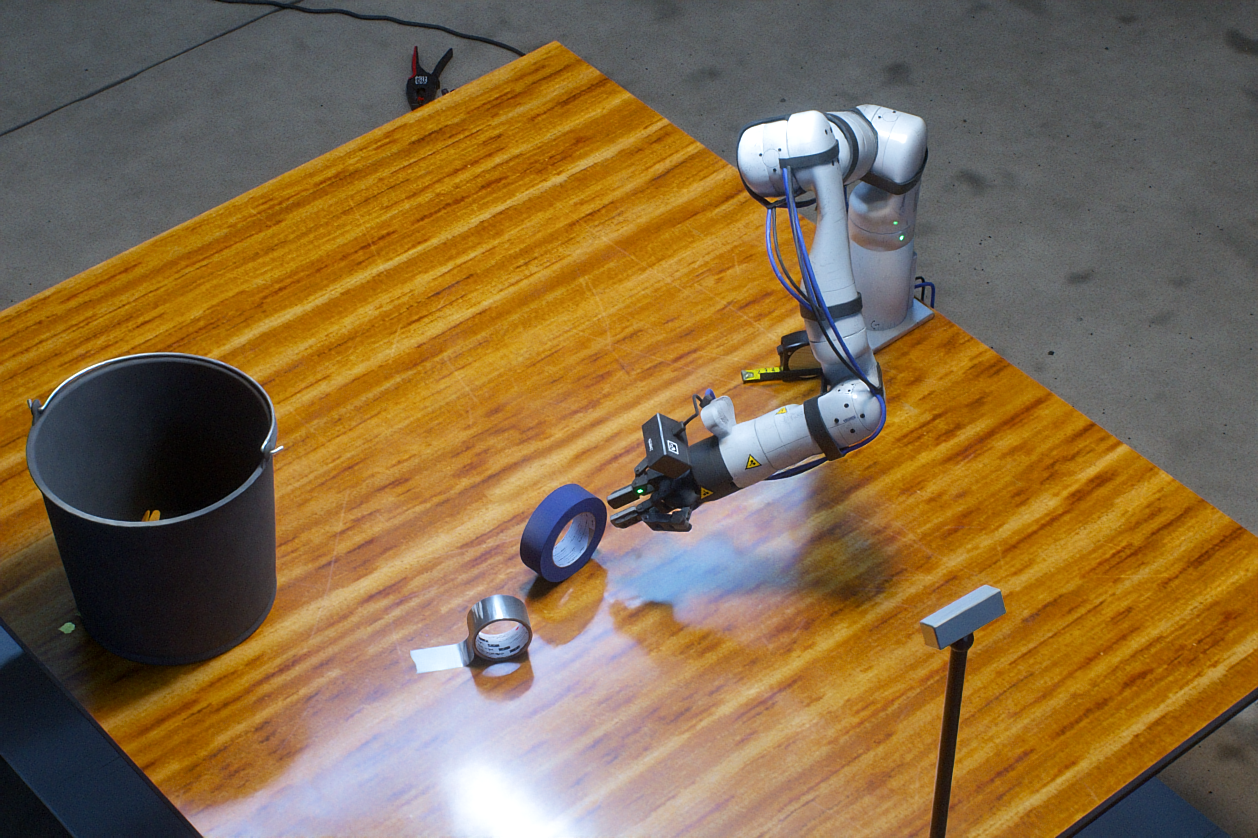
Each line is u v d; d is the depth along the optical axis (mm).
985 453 3629
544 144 4116
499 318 3829
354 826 3182
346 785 3226
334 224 3980
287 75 5451
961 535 3520
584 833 3173
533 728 3288
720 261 3917
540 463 3618
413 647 3383
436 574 3473
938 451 3632
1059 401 3702
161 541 3194
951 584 3457
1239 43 5514
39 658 3373
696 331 3808
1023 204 5148
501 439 3652
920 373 3744
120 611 3295
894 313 3779
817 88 5415
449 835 3172
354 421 3678
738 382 3732
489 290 3873
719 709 3308
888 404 3699
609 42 5529
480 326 3817
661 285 3880
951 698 2880
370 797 3213
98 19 5589
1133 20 5574
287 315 3835
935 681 3340
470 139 4126
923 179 5204
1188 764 4169
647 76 5446
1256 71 5446
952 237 5079
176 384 3395
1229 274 4999
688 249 3937
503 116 4167
